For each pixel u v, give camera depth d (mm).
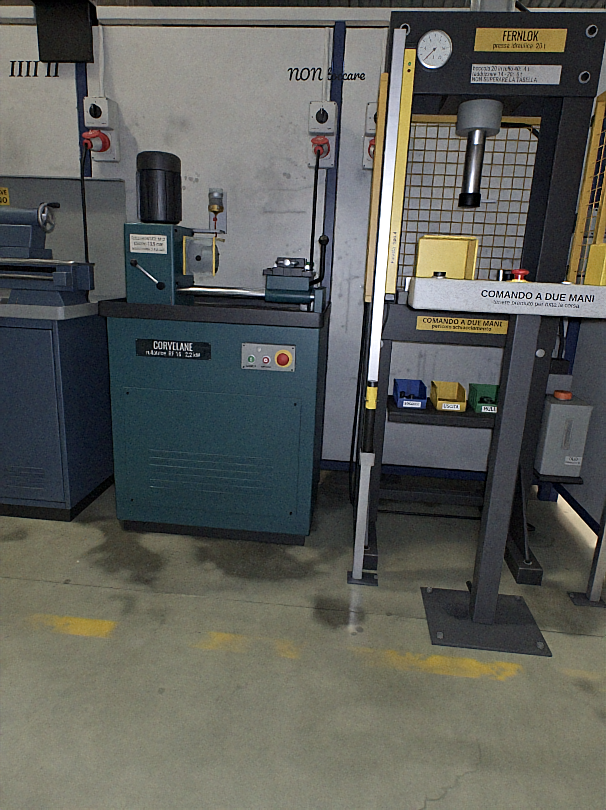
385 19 1978
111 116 2097
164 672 1296
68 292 1986
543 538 2044
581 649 1443
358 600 1611
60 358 1839
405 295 1752
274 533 1909
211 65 2079
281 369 1685
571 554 1936
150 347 1760
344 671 1326
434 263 1352
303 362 1723
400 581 1720
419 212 1928
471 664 1369
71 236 2234
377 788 1031
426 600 1610
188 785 1020
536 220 1852
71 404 1933
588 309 1245
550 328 1741
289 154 2132
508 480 1402
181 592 1611
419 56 1561
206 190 2197
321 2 12794
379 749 1115
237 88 2090
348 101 2064
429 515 2177
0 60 2150
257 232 2218
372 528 1937
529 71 1567
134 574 1692
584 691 1296
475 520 2168
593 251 1294
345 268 2220
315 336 1699
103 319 2139
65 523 1994
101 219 2205
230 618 1504
